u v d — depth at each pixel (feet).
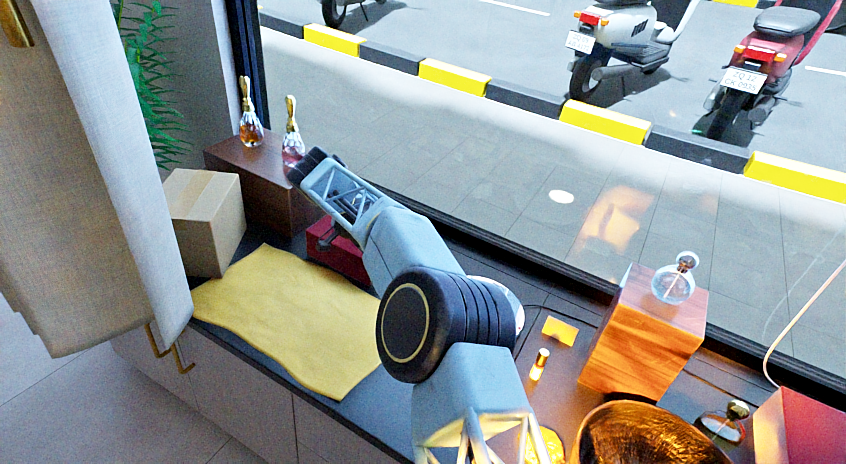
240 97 4.898
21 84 2.108
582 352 3.465
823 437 2.774
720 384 3.384
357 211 2.300
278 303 3.517
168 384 4.450
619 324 2.848
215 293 3.529
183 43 4.704
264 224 4.219
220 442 4.484
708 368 3.485
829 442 2.755
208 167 4.215
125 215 2.441
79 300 2.765
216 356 3.525
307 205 4.117
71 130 2.314
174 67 4.961
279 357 3.146
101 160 2.233
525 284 3.977
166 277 2.870
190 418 4.637
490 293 1.603
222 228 3.560
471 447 1.352
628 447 2.912
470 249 4.268
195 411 4.696
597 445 2.895
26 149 2.231
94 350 5.128
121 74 2.267
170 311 2.970
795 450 2.686
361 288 3.733
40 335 2.765
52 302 2.677
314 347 3.240
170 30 4.706
